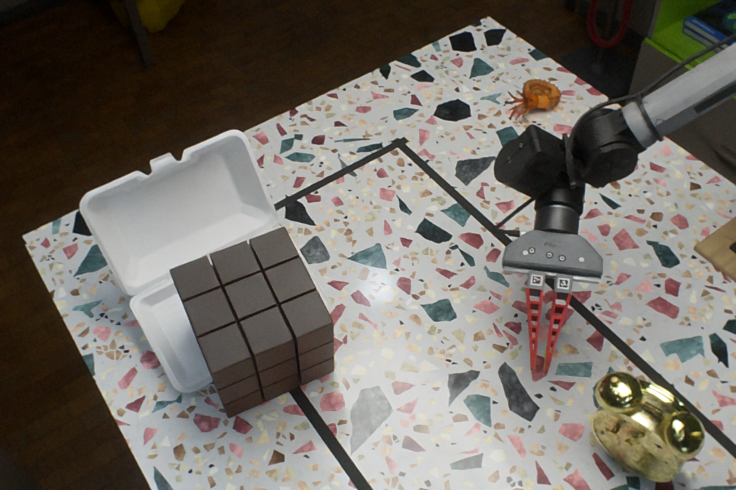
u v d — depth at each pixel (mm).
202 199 1056
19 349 2043
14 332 2080
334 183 1211
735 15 2066
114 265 978
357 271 1092
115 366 1007
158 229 1039
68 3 3162
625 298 1041
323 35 2922
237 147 1025
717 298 1034
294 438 928
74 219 1185
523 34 2867
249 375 869
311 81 2741
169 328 1008
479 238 1122
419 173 1217
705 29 2028
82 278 1107
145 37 2740
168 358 982
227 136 998
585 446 905
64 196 2416
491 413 938
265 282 884
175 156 2514
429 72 1385
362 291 1069
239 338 844
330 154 1255
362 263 1102
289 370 912
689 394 942
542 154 852
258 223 1069
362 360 995
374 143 1268
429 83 1364
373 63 2794
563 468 888
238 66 2818
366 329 1027
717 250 1074
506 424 928
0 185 2463
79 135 2605
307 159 1250
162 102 2701
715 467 879
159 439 936
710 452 892
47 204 2396
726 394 940
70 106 2711
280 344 843
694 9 2134
